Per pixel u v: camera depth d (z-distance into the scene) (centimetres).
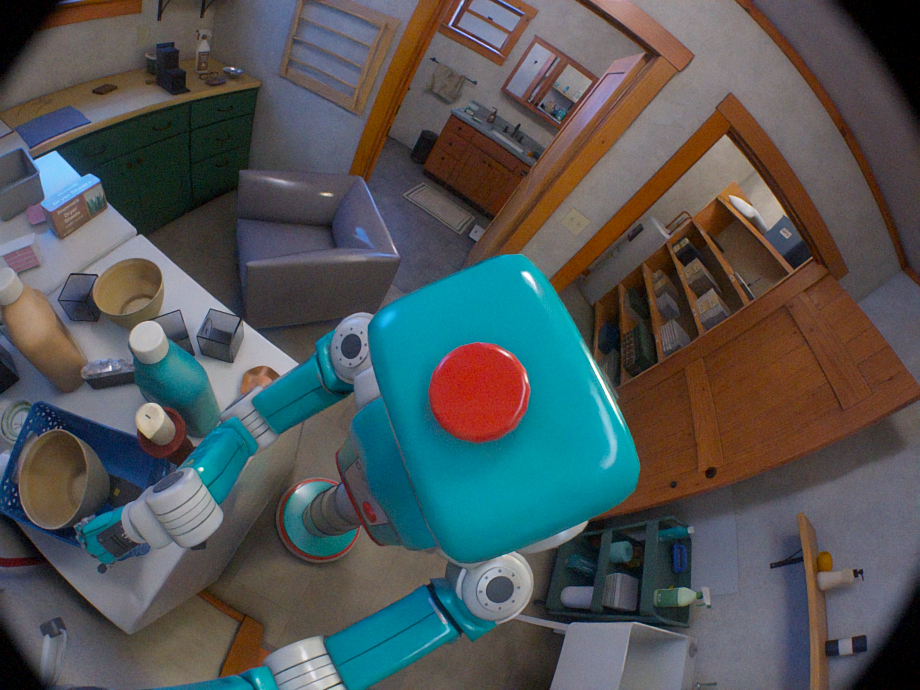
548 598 149.6
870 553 52.5
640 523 137.0
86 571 30.0
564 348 14.6
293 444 101.5
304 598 114.5
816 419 81.3
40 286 44.0
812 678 37.5
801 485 96.3
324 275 130.8
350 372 35.9
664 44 82.0
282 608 107.8
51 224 47.0
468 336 15.6
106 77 90.3
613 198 137.4
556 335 14.9
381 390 16.6
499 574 28.1
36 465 28.4
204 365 60.5
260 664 89.7
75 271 51.5
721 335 153.2
